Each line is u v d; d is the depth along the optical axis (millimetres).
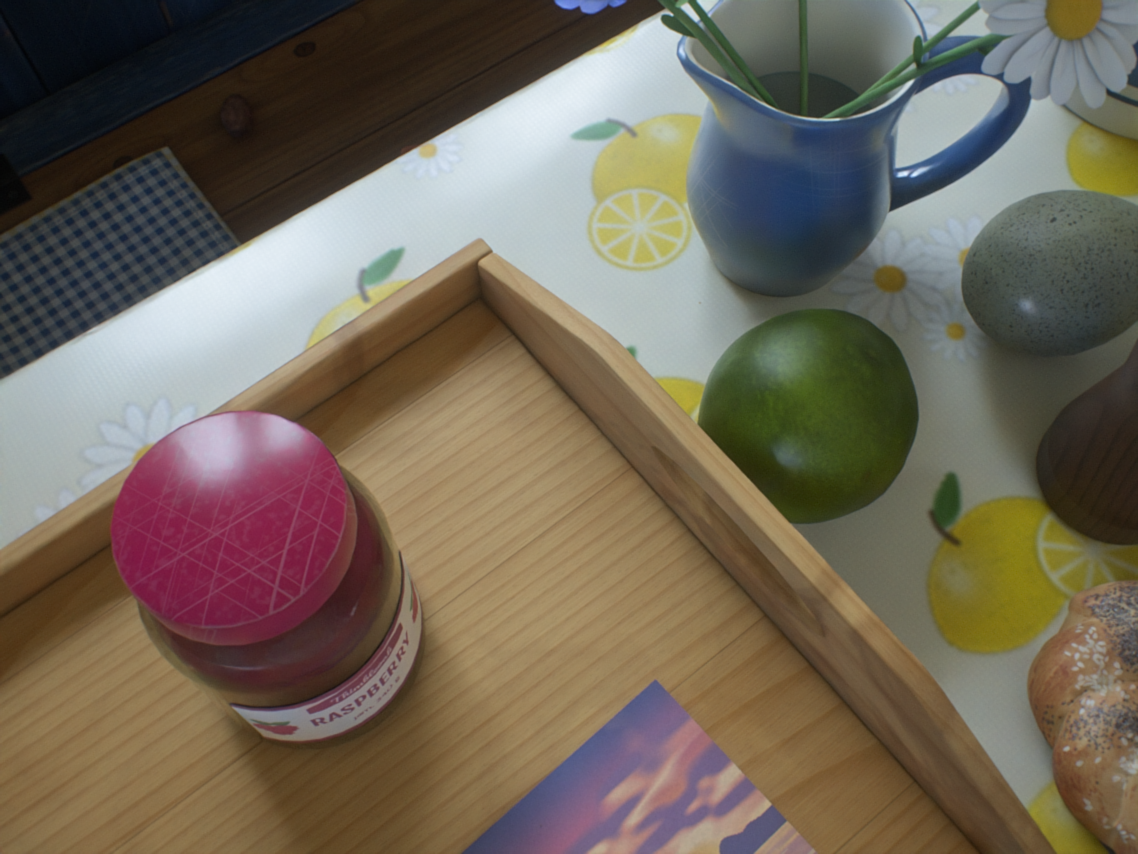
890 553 446
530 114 534
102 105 935
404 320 462
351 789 405
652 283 496
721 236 457
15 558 416
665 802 401
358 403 466
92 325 839
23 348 831
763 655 422
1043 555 445
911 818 399
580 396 456
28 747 412
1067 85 272
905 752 397
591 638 425
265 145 917
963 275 459
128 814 402
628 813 400
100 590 435
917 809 400
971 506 454
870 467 399
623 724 412
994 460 461
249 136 921
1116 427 404
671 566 436
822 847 395
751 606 430
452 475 452
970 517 452
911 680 364
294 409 457
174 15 956
